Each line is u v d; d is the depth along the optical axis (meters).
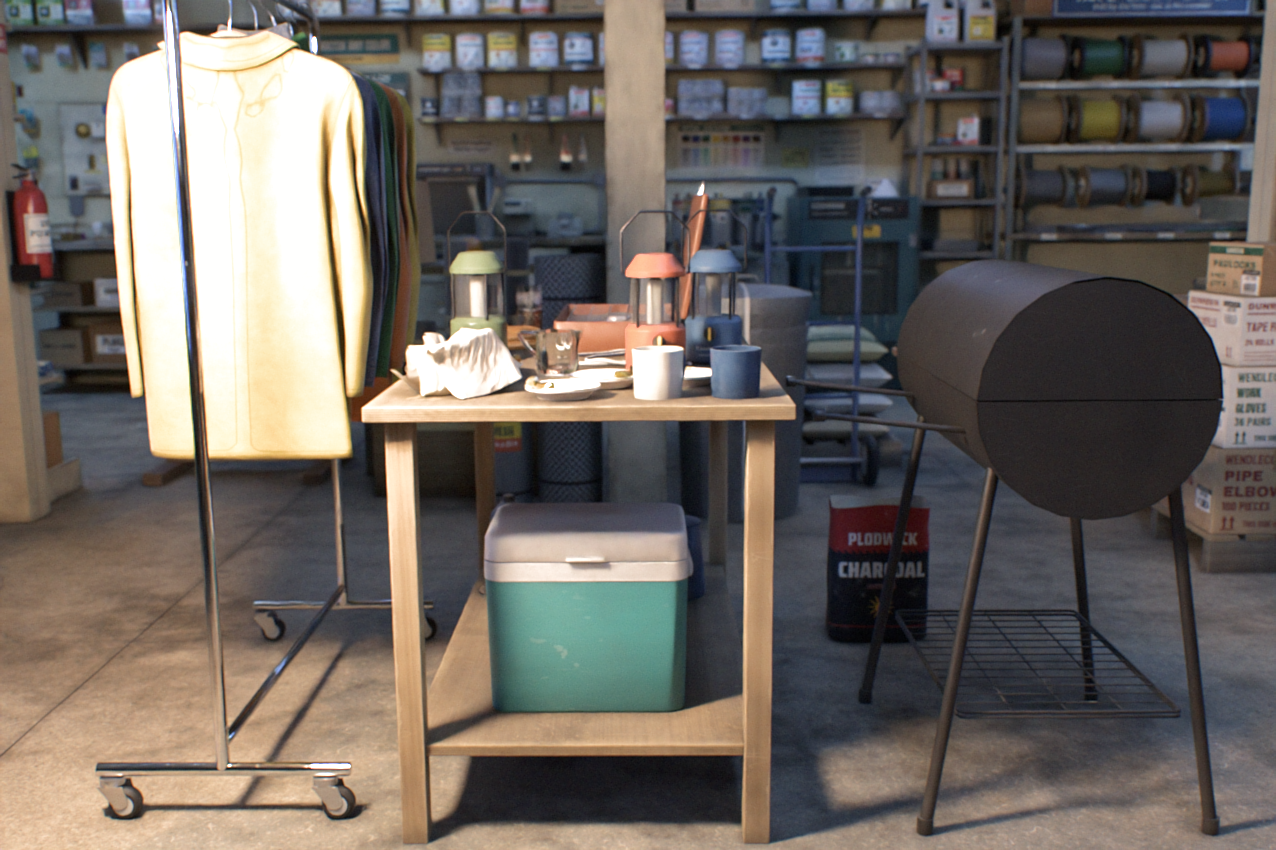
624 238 4.202
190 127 2.348
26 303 4.412
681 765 2.482
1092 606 3.426
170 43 2.033
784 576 3.724
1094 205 7.620
